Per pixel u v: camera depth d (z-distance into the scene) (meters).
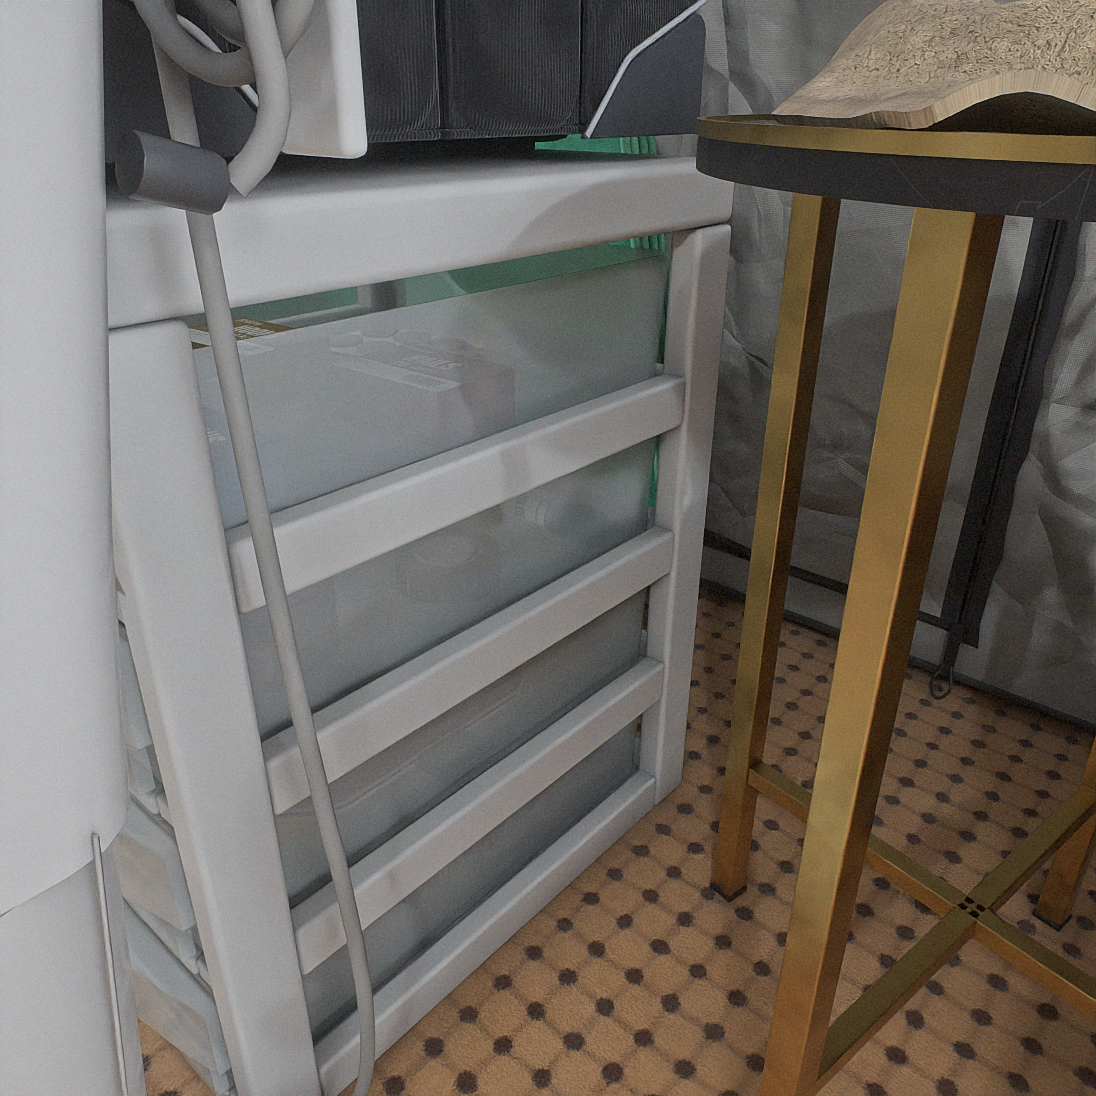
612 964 0.553
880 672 0.267
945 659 0.778
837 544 0.824
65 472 0.165
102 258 0.169
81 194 0.158
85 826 0.186
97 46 0.159
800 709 0.784
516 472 0.435
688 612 0.617
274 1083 0.434
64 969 0.193
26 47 0.144
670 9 0.456
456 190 0.355
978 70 0.263
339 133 0.221
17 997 0.184
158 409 0.289
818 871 0.310
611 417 0.481
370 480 0.383
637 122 0.458
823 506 0.821
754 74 0.731
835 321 0.755
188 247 0.281
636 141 0.689
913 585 0.259
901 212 0.692
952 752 0.733
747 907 0.592
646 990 0.537
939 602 0.778
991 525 0.723
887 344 0.733
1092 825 0.539
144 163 0.175
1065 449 0.670
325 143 0.226
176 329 0.286
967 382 0.236
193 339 0.531
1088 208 0.186
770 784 0.536
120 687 0.195
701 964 0.553
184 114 0.228
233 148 0.299
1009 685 0.759
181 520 0.307
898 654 0.269
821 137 0.226
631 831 0.653
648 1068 0.494
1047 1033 0.514
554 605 0.494
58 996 0.193
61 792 0.180
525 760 0.525
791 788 0.531
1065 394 0.657
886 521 0.250
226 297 0.251
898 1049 0.504
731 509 0.889
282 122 0.191
